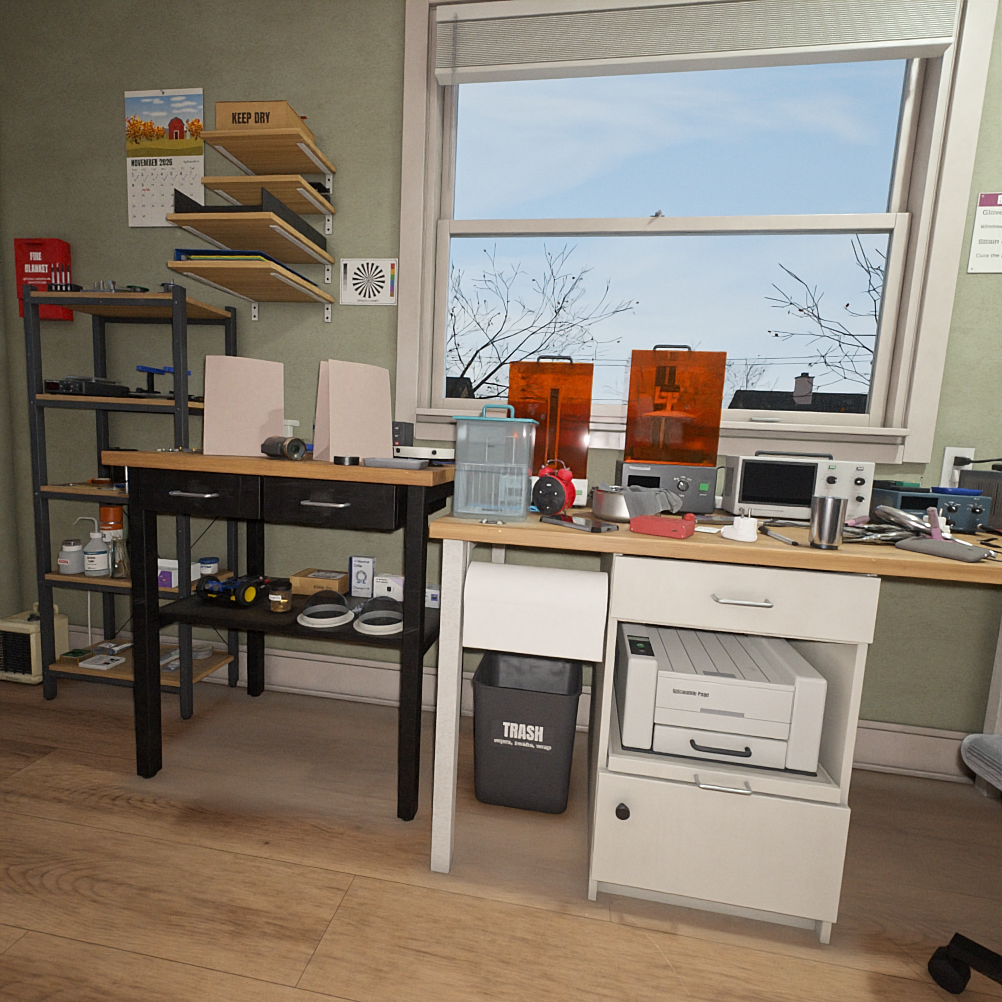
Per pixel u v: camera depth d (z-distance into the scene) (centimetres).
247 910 98.2
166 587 156.6
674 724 99.7
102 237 175.6
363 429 130.1
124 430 182.0
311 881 105.1
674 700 99.3
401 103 156.0
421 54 152.1
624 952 93.7
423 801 129.6
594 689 136.0
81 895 99.7
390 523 112.1
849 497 125.6
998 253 136.1
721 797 95.9
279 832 117.4
